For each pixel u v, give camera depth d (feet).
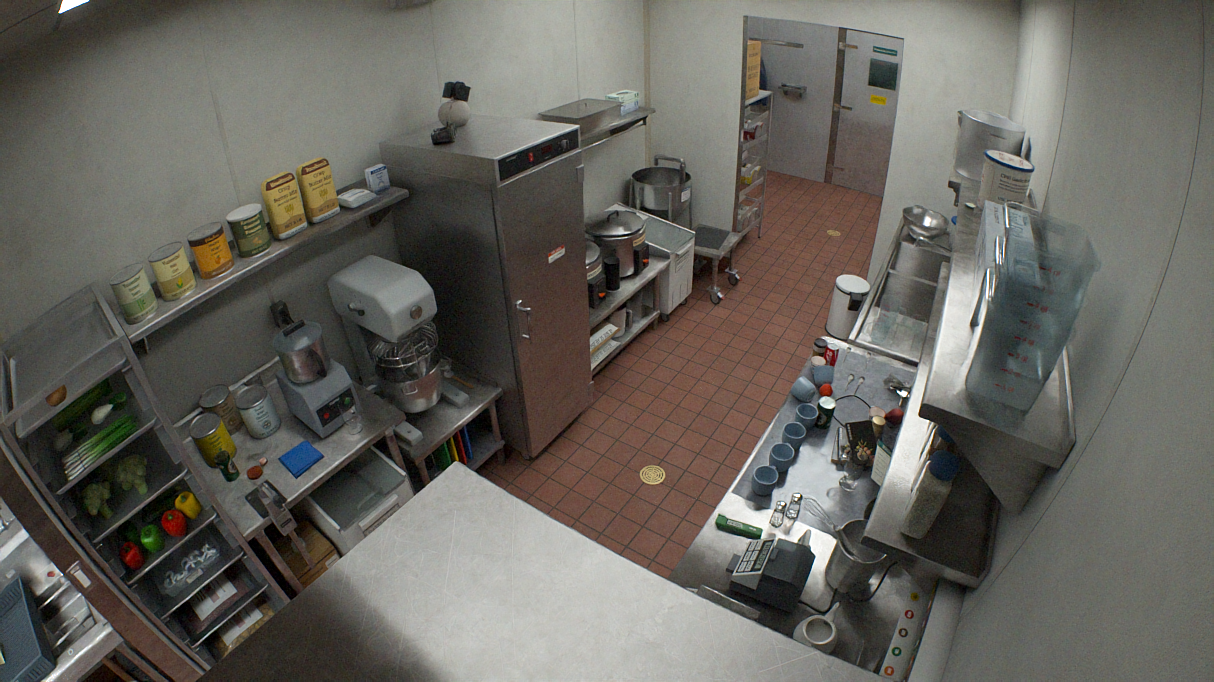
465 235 8.233
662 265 12.836
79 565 3.819
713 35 12.934
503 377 9.474
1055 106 4.573
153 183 5.796
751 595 5.078
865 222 19.207
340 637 1.366
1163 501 1.164
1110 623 1.199
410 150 8.032
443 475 1.879
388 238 9.479
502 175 7.351
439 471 9.654
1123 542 1.377
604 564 1.576
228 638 6.258
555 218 8.598
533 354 9.238
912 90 10.761
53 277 4.894
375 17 7.675
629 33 13.173
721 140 14.362
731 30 12.595
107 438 4.410
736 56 12.895
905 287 10.214
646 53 14.068
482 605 1.471
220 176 6.604
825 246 17.626
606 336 12.010
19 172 4.071
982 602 2.902
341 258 8.795
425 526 1.702
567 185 8.579
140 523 5.414
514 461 10.726
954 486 3.828
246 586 6.358
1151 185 1.802
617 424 11.450
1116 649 1.061
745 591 5.095
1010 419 2.687
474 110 10.095
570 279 9.448
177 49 5.383
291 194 6.981
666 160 15.666
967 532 3.460
